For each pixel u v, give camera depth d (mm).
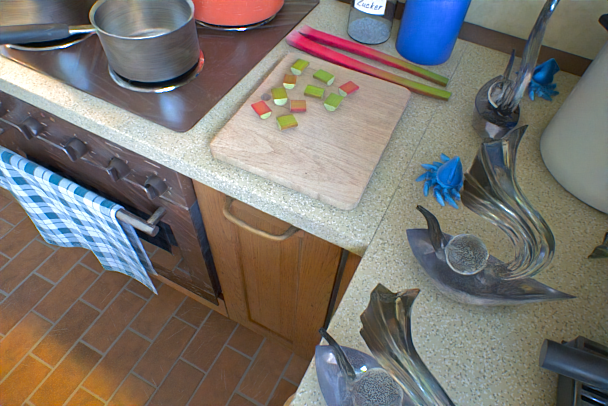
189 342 1357
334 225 589
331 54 810
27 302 1404
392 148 689
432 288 539
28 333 1343
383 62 820
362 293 529
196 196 790
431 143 702
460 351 491
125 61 690
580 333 514
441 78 792
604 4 758
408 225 597
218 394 1267
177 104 714
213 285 1094
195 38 738
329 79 740
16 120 858
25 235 1556
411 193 633
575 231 608
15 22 740
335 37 848
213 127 694
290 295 934
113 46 673
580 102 603
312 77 762
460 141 709
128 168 762
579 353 330
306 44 823
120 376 1281
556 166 656
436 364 481
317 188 605
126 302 1424
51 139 844
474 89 799
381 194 628
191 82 752
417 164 670
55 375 1272
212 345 1354
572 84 828
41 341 1331
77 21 787
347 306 517
